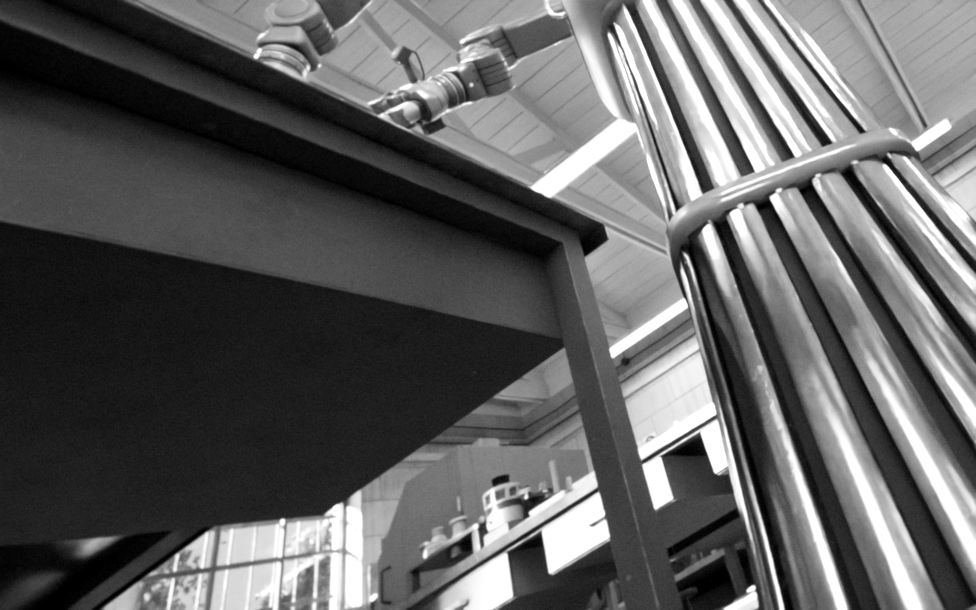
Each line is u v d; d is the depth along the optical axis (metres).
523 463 3.092
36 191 0.418
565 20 1.321
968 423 0.472
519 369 0.805
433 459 5.212
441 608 1.998
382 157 0.651
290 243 0.546
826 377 0.507
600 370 0.752
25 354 0.477
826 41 4.950
